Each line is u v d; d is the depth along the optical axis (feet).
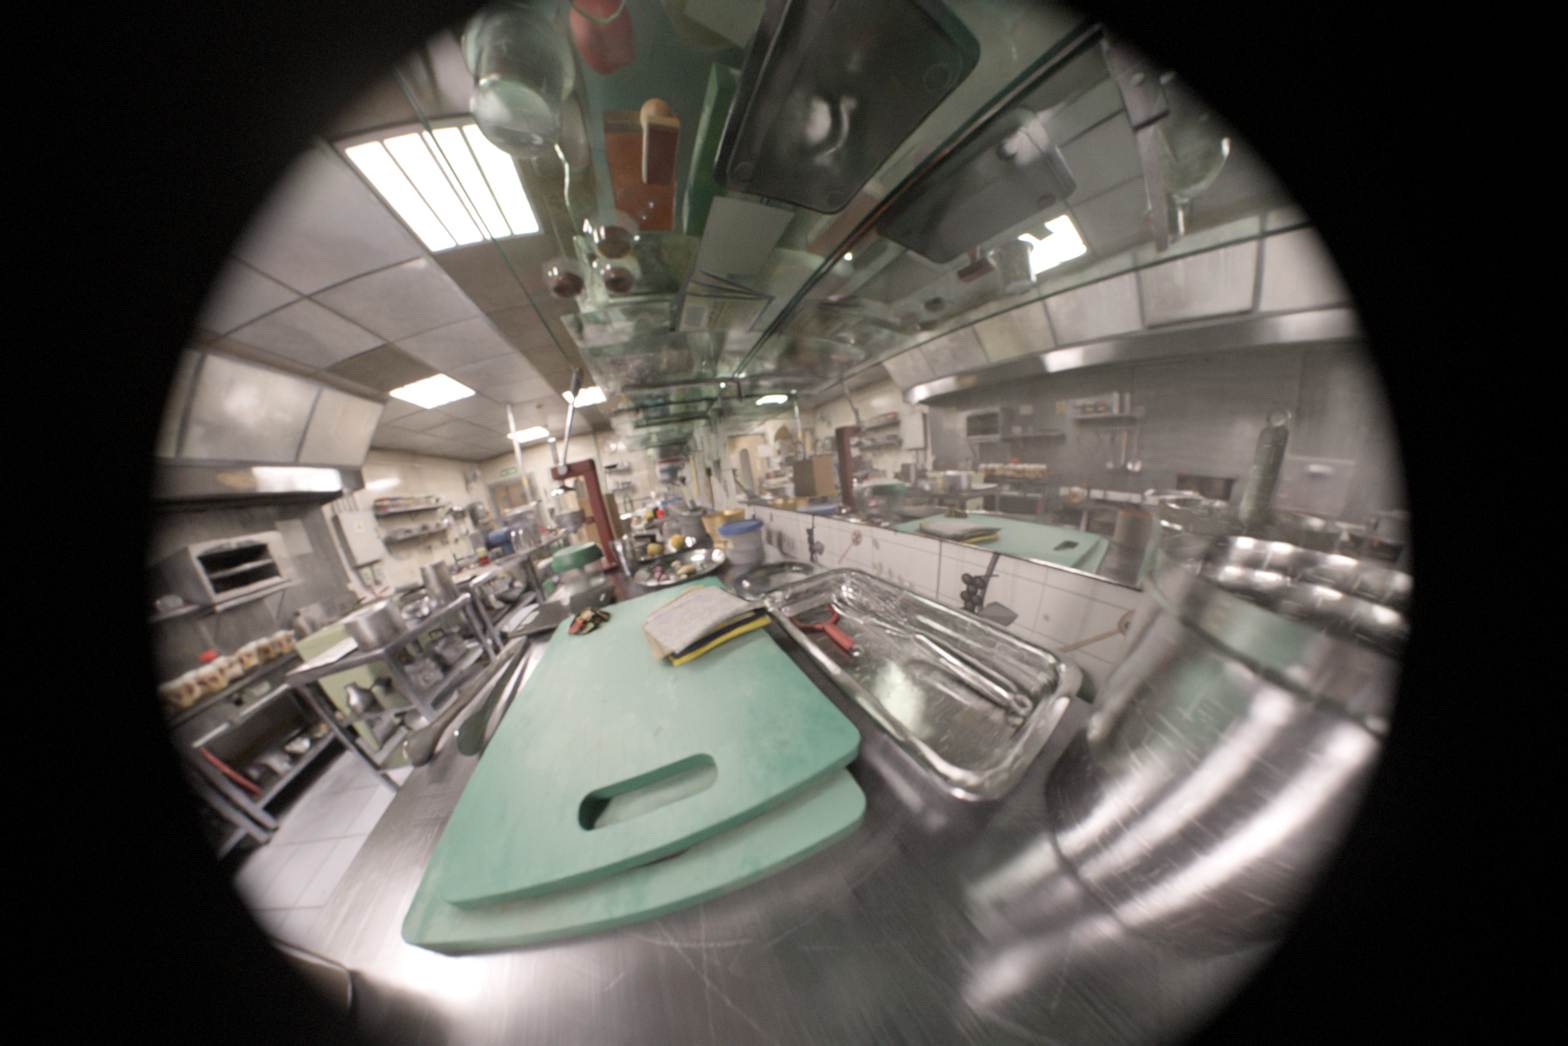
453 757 0.574
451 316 2.931
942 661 0.784
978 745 0.538
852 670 0.903
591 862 0.316
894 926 0.260
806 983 0.203
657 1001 0.173
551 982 0.164
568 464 2.346
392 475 6.237
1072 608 0.607
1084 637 0.580
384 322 2.088
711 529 2.625
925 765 0.426
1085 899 0.189
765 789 0.464
